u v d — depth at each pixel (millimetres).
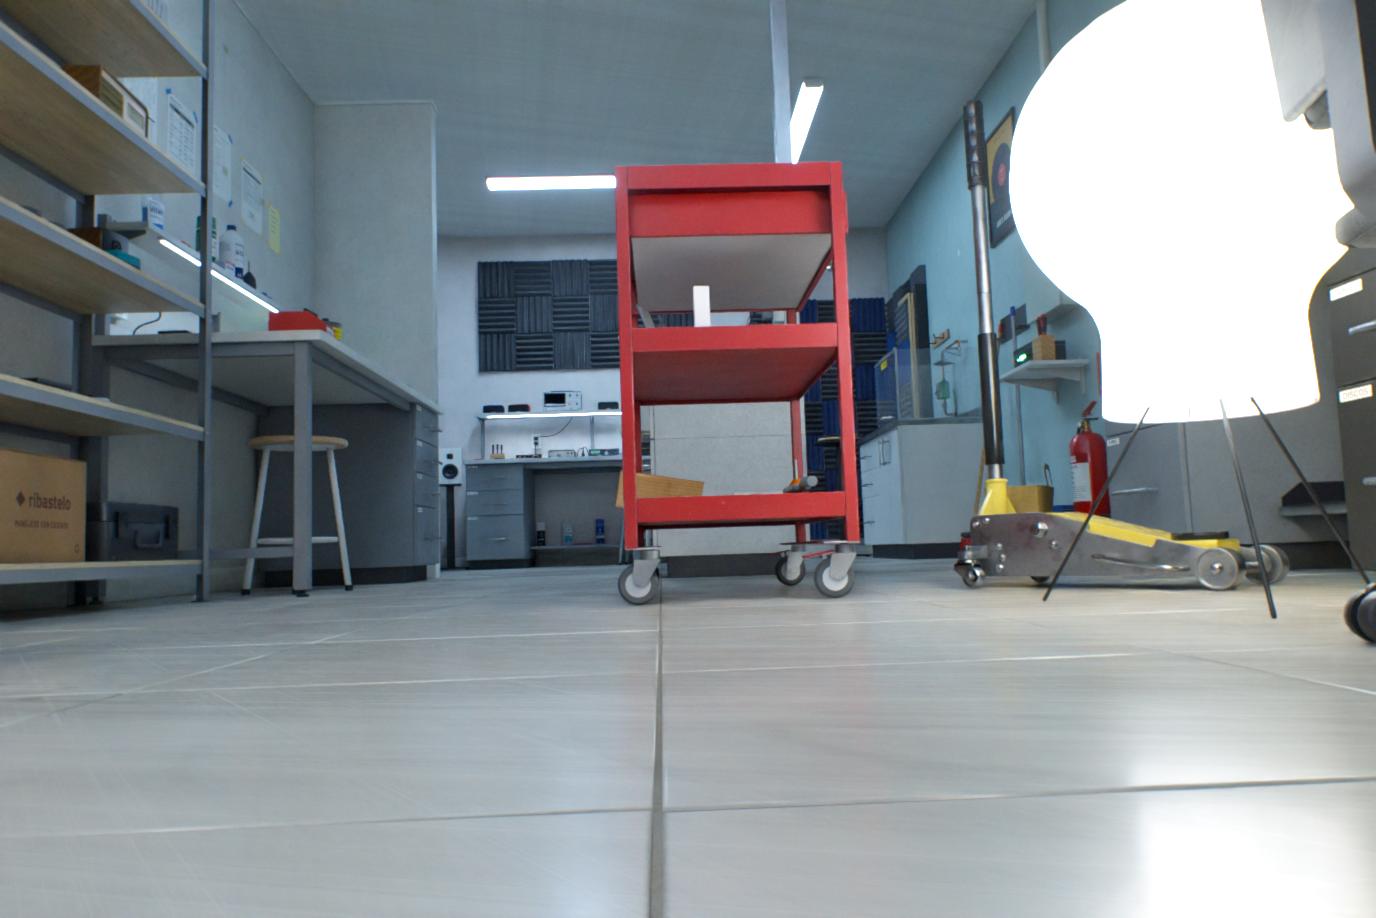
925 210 6960
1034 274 4727
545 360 7973
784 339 1929
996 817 380
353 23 4814
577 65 5303
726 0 4721
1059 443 4758
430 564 4494
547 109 5817
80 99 2289
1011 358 5365
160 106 3507
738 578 3328
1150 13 1322
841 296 1939
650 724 604
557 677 850
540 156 6503
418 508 4231
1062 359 4514
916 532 5650
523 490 7244
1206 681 702
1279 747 481
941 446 5699
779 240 2040
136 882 334
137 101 2741
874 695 689
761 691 726
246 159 4241
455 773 485
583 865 336
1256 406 1460
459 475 7595
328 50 5061
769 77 5512
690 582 3088
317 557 4177
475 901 304
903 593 2017
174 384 3429
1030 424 5121
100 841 386
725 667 879
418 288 5052
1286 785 412
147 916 301
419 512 4249
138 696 815
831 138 6370
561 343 7991
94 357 2970
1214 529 2518
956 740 524
